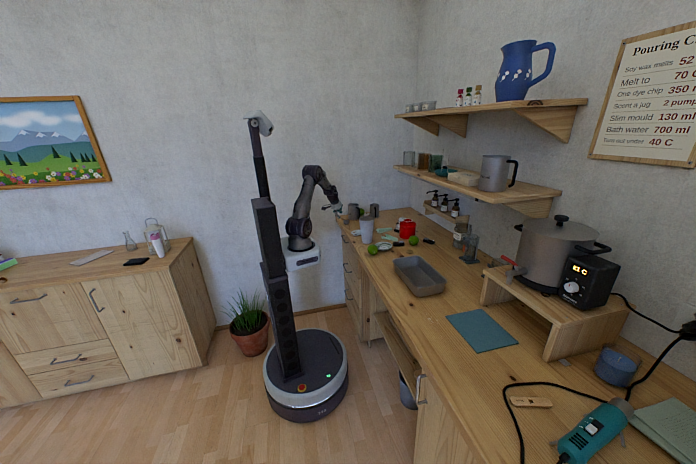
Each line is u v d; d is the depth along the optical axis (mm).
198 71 1529
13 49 1330
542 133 983
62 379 1581
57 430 1497
